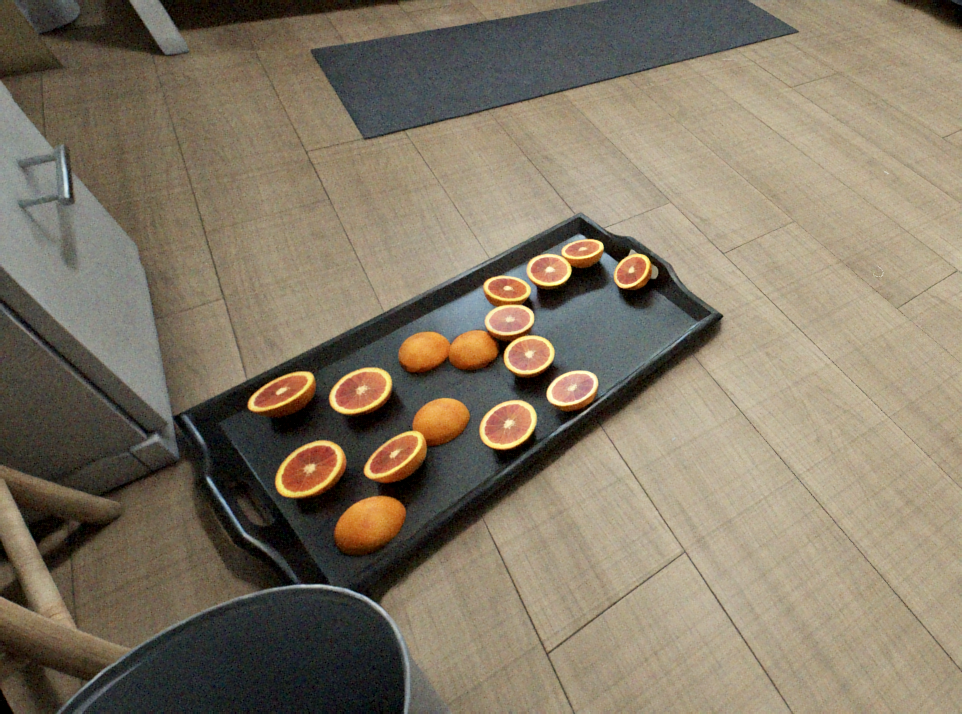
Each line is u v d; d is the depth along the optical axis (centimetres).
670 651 74.3
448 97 155.9
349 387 89.6
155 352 89.8
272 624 52.5
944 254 133.5
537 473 88.3
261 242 114.5
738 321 113.4
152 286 104.9
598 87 168.6
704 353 107.2
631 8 207.7
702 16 209.1
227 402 88.3
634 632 75.3
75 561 74.9
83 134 131.0
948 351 113.7
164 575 74.8
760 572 81.9
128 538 77.3
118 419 77.9
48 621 54.4
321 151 135.7
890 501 91.2
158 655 48.1
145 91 144.3
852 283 123.9
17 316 67.6
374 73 160.2
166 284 105.4
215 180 125.2
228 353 97.1
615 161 144.8
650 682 71.8
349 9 185.5
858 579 82.6
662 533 84.2
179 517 79.5
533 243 117.7
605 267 117.7
